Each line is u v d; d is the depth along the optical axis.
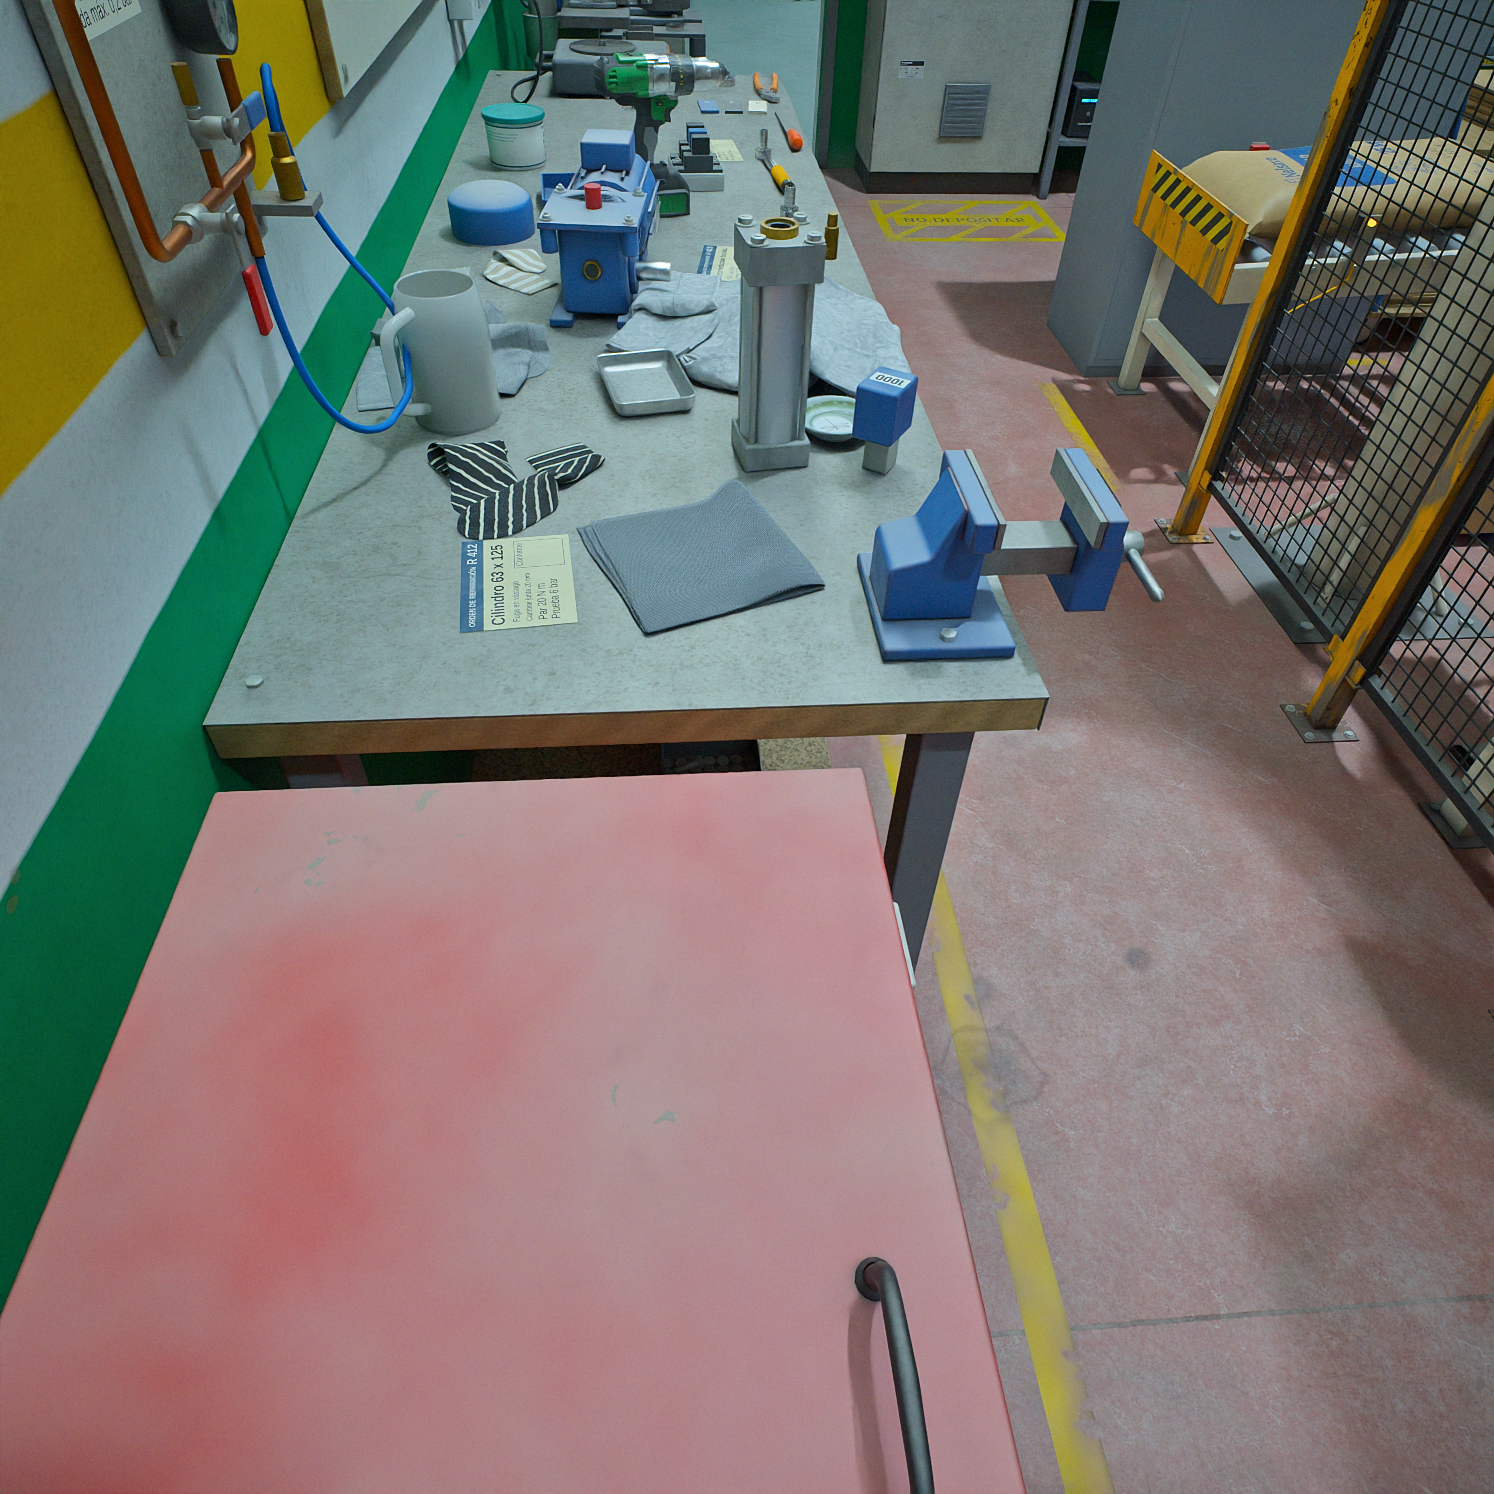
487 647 0.902
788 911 0.689
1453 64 2.884
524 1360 0.494
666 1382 0.489
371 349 1.323
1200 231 2.660
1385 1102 1.590
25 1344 0.493
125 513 0.721
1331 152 2.101
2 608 0.585
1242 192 2.624
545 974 0.648
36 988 0.604
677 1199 0.550
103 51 0.694
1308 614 2.219
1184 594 2.551
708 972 0.652
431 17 1.829
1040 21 4.361
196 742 0.815
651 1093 0.593
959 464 0.899
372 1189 0.549
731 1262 0.528
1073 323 3.501
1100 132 3.248
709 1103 0.589
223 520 0.880
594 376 1.297
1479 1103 1.594
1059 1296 1.373
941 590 0.904
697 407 1.245
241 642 0.897
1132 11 3.013
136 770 0.723
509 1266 0.523
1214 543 2.724
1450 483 1.797
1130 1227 1.441
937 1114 0.589
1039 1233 1.430
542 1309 0.510
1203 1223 1.448
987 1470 0.468
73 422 0.663
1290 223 2.220
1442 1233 1.451
